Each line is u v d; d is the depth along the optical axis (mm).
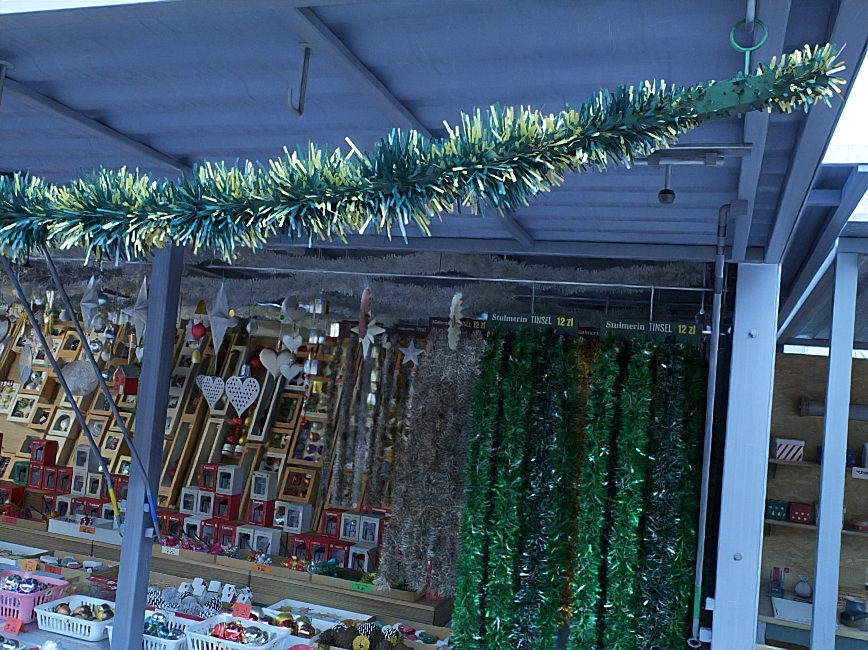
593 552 1923
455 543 2381
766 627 3584
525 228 1704
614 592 1903
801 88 610
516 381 1990
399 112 1038
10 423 5368
